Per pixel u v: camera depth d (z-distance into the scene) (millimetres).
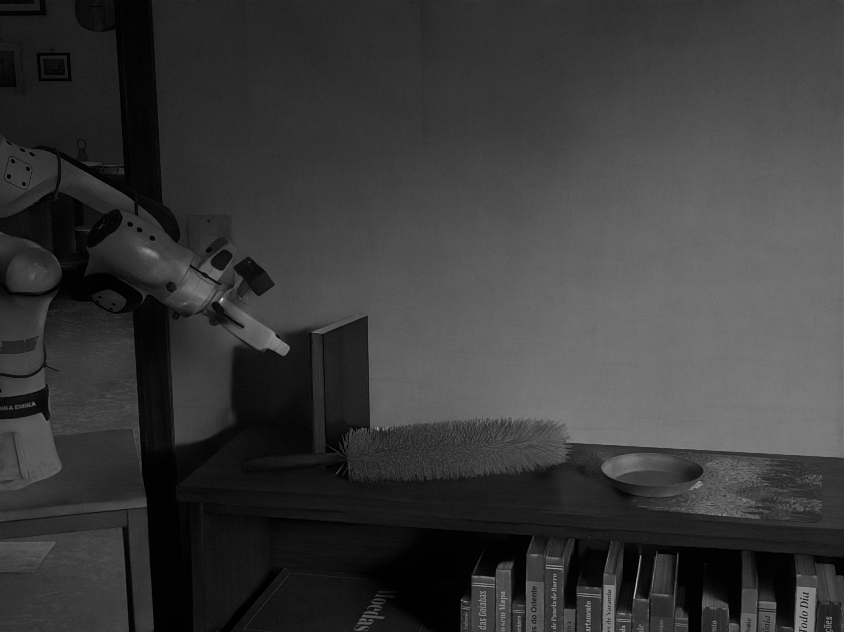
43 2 7554
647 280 2069
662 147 2022
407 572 2233
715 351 2068
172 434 2289
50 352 6226
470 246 2120
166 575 2351
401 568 2234
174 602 2352
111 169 7226
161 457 2305
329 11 2093
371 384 2205
